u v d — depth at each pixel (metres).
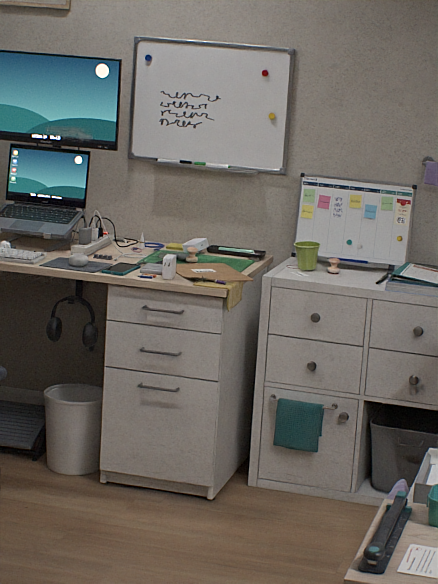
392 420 5.533
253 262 5.443
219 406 5.134
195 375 5.097
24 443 5.474
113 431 5.212
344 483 5.280
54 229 5.416
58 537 4.795
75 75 5.452
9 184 5.626
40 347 5.951
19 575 4.484
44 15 5.689
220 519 5.044
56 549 4.698
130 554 4.700
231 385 5.268
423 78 5.378
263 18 5.482
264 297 5.234
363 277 5.304
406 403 5.164
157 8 5.574
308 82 5.485
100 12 5.632
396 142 5.446
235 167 5.598
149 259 5.376
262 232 5.635
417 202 5.468
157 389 5.104
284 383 5.283
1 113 5.553
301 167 5.551
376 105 5.439
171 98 5.613
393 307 5.114
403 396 5.161
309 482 5.316
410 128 5.423
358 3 5.385
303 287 5.188
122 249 5.536
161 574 4.565
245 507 5.169
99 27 5.644
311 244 5.400
